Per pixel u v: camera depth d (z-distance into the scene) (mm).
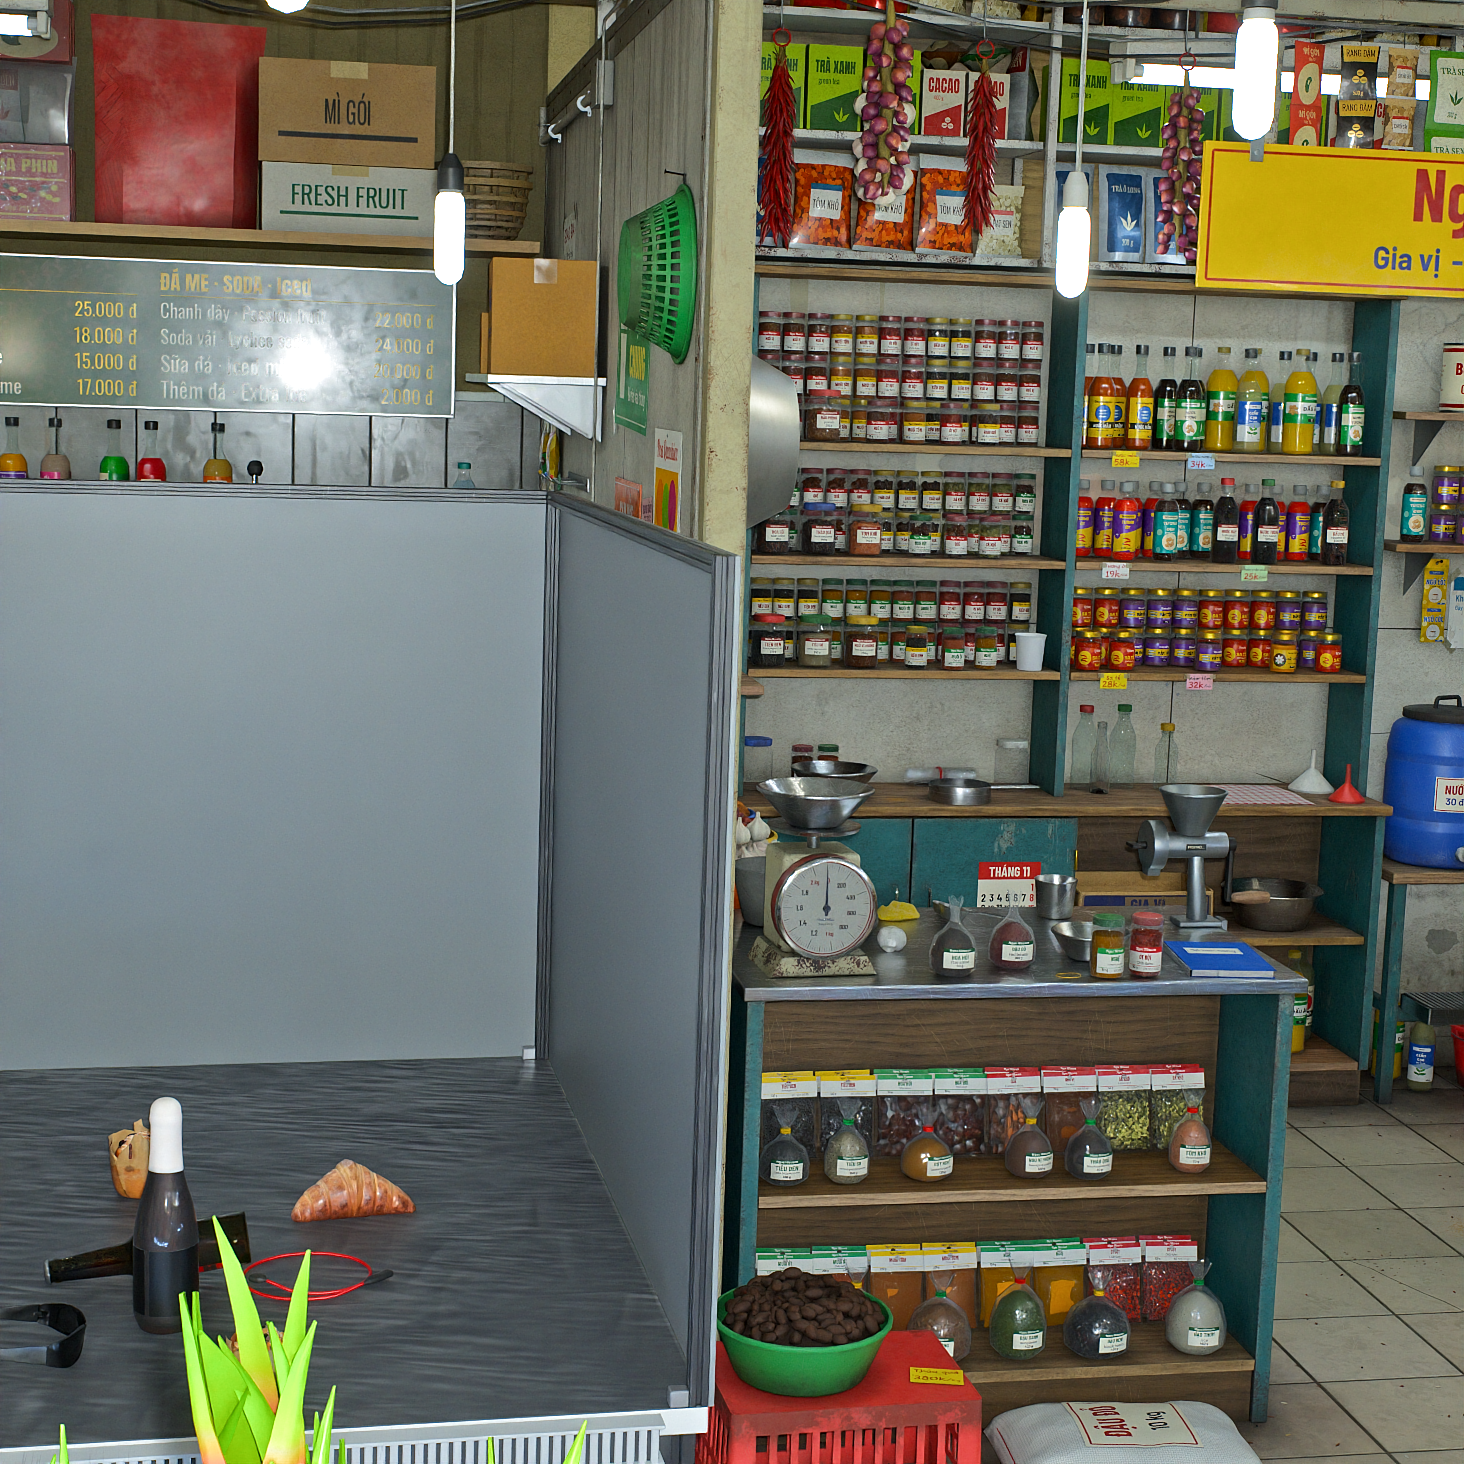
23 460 6059
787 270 5754
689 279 3888
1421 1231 5313
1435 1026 6630
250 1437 947
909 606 6108
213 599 3514
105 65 5830
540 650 3625
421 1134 3314
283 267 6193
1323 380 6300
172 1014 3589
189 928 3576
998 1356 4246
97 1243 2863
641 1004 2866
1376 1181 5647
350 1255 2851
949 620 6137
